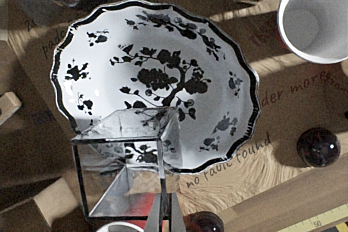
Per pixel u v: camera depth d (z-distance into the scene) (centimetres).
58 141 41.2
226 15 34.5
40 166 42.5
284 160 36.7
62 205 39.5
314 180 36.6
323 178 36.4
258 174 37.6
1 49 39.9
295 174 36.8
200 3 34.7
